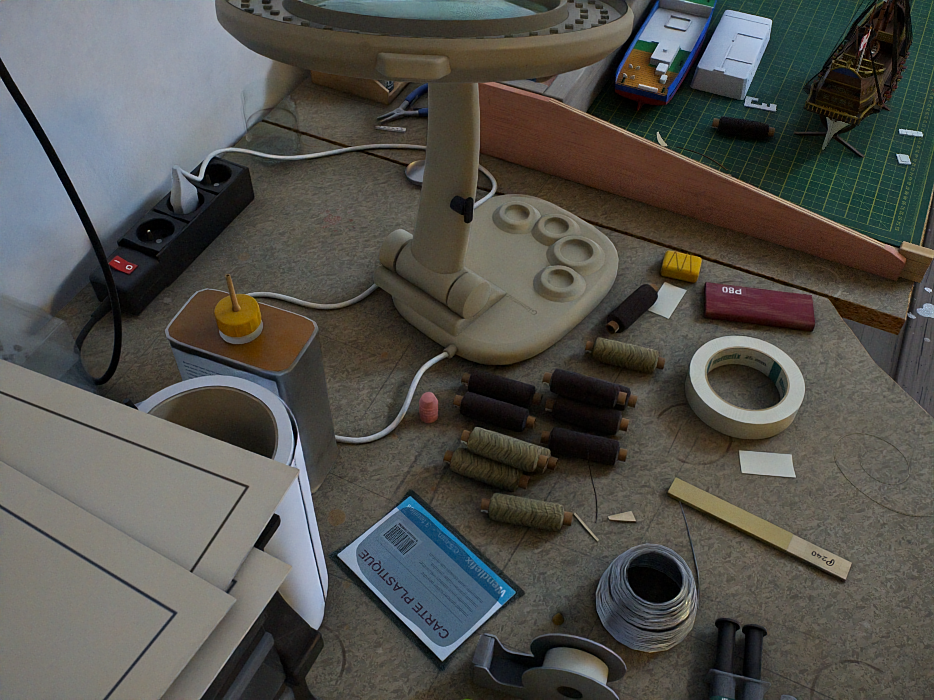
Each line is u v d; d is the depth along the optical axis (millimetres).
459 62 452
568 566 769
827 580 762
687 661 716
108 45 919
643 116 1168
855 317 985
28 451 287
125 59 947
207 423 655
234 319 688
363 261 1006
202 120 1098
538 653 689
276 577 262
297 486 614
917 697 699
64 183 757
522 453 794
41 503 272
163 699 239
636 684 704
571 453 828
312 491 810
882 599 752
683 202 1050
